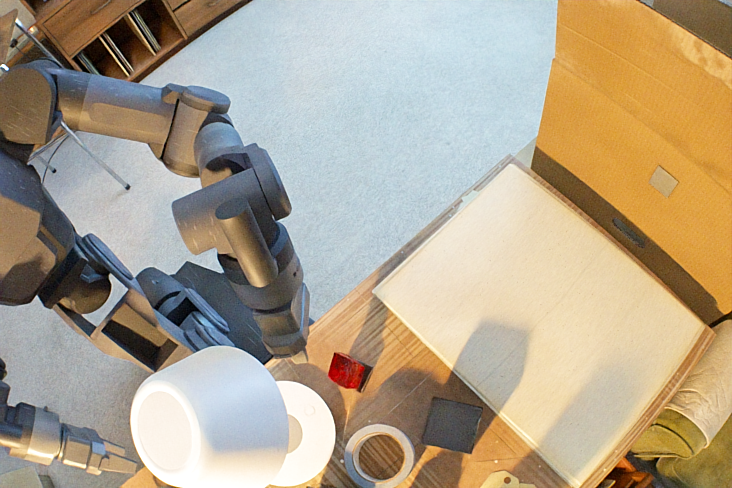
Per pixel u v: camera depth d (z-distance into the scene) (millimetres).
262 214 484
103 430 1587
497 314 789
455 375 781
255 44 2322
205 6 2280
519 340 765
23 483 1323
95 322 1792
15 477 1321
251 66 2249
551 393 719
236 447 462
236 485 483
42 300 740
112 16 1933
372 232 1750
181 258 1844
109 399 1638
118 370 1684
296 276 554
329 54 2186
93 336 845
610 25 534
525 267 815
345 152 1920
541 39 2030
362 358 819
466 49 2064
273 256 512
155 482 773
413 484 716
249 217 444
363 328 841
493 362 757
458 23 2148
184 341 977
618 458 670
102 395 1650
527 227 844
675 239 749
